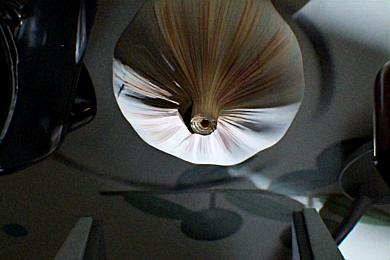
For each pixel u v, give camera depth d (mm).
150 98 311
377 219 419
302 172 399
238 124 311
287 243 438
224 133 314
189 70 304
